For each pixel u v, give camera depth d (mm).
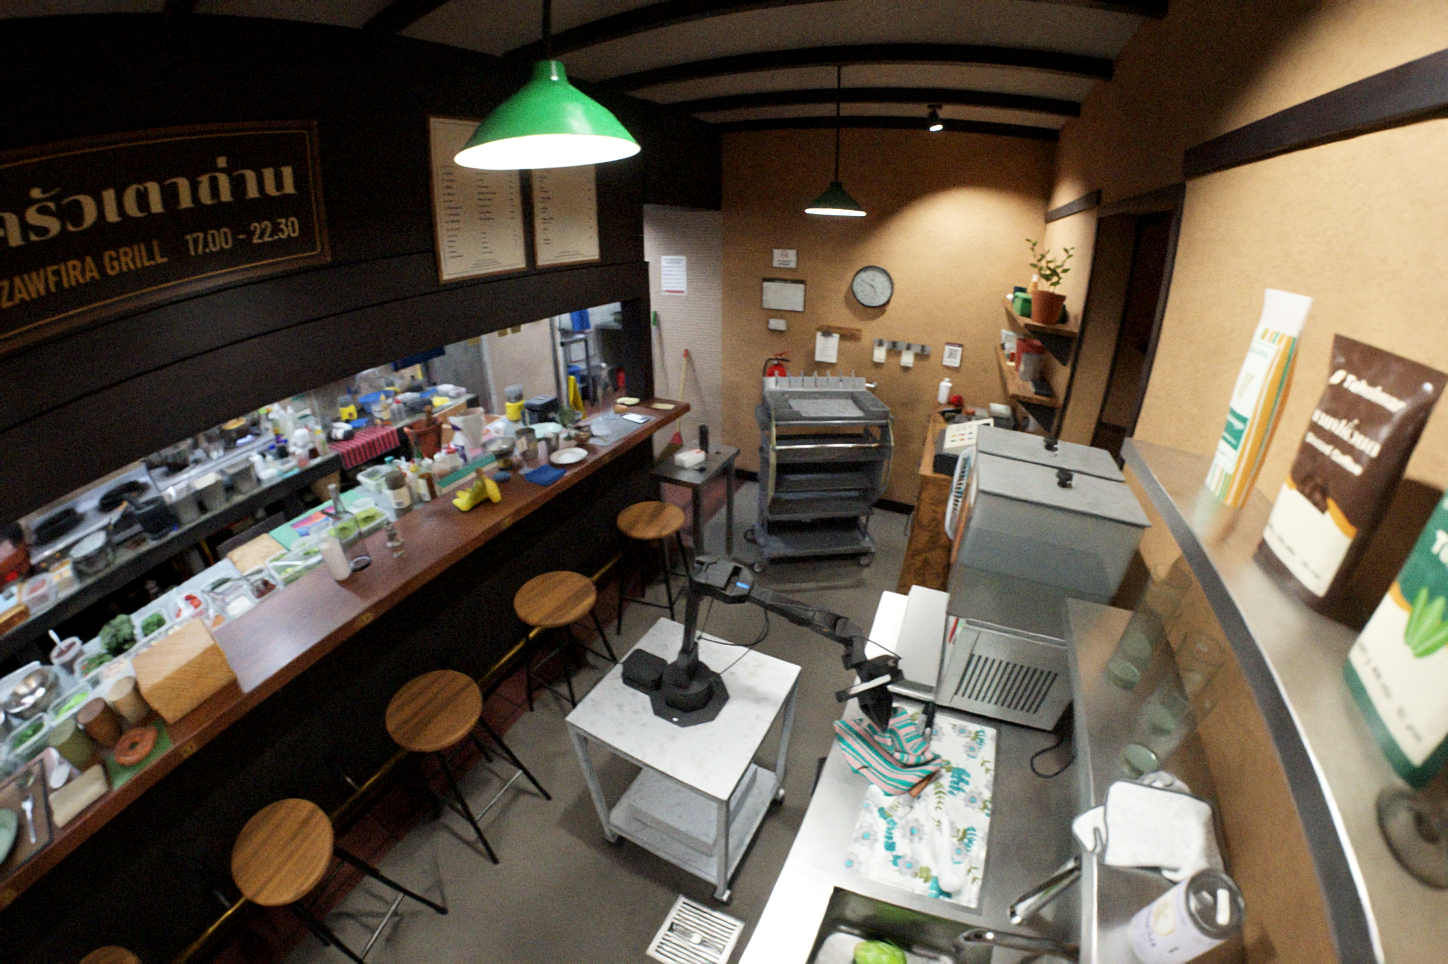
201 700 893
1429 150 159
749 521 3610
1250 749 388
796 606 970
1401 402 200
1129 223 1382
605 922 1311
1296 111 341
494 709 2099
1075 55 1167
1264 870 282
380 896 1258
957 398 3064
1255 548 377
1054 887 557
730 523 3090
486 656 2196
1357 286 302
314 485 2812
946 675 1037
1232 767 409
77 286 585
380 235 1335
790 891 731
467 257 1664
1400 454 203
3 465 489
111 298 669
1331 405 278
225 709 903
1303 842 249
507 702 2143
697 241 3486
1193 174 695
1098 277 1520
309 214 1089
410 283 1492
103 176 558
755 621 2688
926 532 2326
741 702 1264
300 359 1185
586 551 2803
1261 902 263
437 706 1356
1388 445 212
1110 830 409
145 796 806
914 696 1101
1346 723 182
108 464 733
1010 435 1087
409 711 1324
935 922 669
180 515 1943
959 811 842
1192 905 258
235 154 835
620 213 2408
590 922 1306
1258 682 253
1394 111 181
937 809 853
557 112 504
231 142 812
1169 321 860
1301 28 283
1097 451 1017
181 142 697
